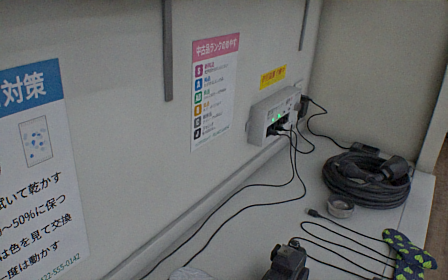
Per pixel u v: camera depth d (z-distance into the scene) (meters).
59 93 0.375
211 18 0.568
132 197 0.536
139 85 0.475
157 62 0.491
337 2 0.975
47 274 0.433
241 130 0.794
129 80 0.457
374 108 1.023
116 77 0.437
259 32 0.723
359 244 0.685
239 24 0.646
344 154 0.928
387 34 0.928
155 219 0.608
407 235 0.713
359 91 1.031
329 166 0.886
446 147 3.204
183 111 0.580
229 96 0.695
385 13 0.911
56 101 0.375
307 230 0.716
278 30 0.798
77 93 0.396
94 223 0.483
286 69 0.913
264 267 0.620
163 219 0.630
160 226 0.629
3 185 0.348
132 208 0.544
